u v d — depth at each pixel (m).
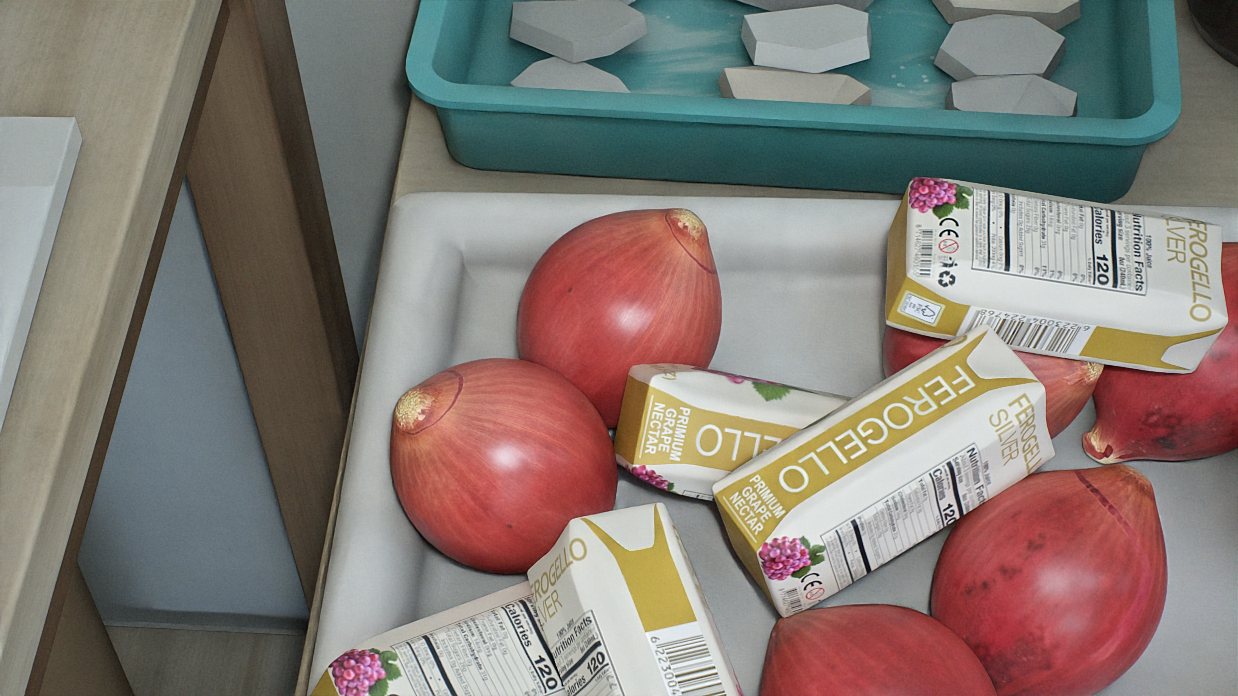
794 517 0.633
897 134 0.834
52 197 0.732
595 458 0.680
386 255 0.794
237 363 1.331
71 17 0.807
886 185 0.861
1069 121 0.816
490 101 0.834
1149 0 0.857
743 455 0.678
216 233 1.123
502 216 0.795
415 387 0.674
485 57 0.924
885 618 0.629
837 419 0.650
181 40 0.798
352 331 1.260
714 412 0.675
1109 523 0.643
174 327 1.308
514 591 0.659
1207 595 0.706
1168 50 0.839
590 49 0.905
